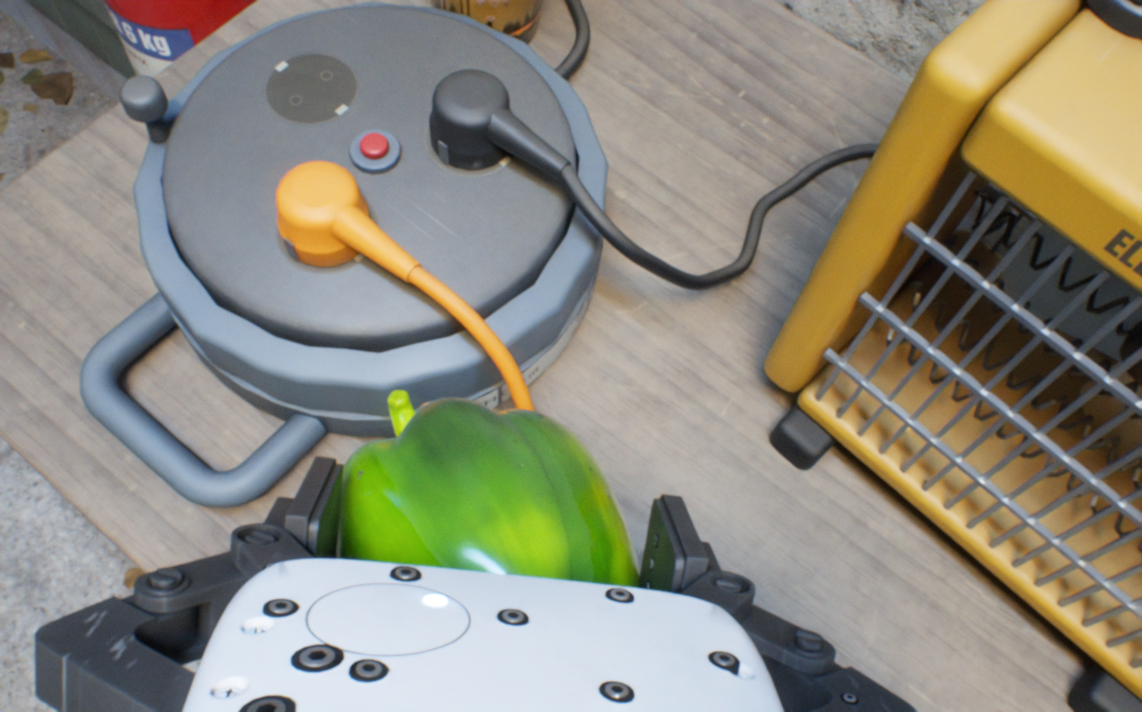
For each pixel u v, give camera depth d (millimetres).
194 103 434
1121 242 262
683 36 571
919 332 450
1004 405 346
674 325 485
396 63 451
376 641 161
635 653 170
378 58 452
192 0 792
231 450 440
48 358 454
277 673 151
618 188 519
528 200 422
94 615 187
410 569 190
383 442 277
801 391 438
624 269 497
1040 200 273
